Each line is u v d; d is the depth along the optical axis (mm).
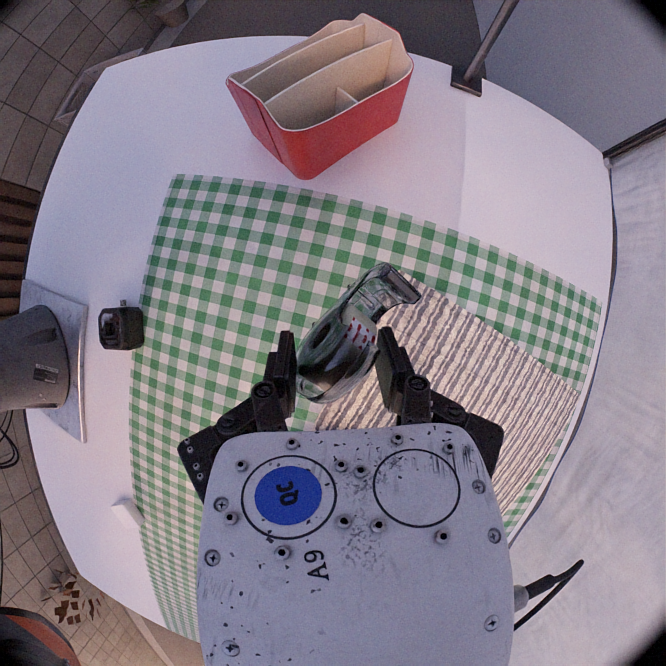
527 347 360
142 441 413
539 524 351
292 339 151
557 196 333
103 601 1346
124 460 423
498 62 802
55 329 382
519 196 340
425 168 348
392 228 359
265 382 125
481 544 54
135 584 483
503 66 764
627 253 297
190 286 382
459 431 90
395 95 263
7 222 759
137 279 387
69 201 384
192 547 433
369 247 363
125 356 400
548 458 373
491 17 707
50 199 387
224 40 336
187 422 402
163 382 398
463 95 327
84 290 396
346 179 357
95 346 404
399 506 67
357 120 278
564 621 139
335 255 366
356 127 293
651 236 228
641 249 258
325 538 60
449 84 327
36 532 886
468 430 105
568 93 407
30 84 434
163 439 409
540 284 350
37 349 331
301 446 89
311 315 375
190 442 105
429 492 70
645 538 107
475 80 310
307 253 368
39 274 403
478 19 879
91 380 411
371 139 348
